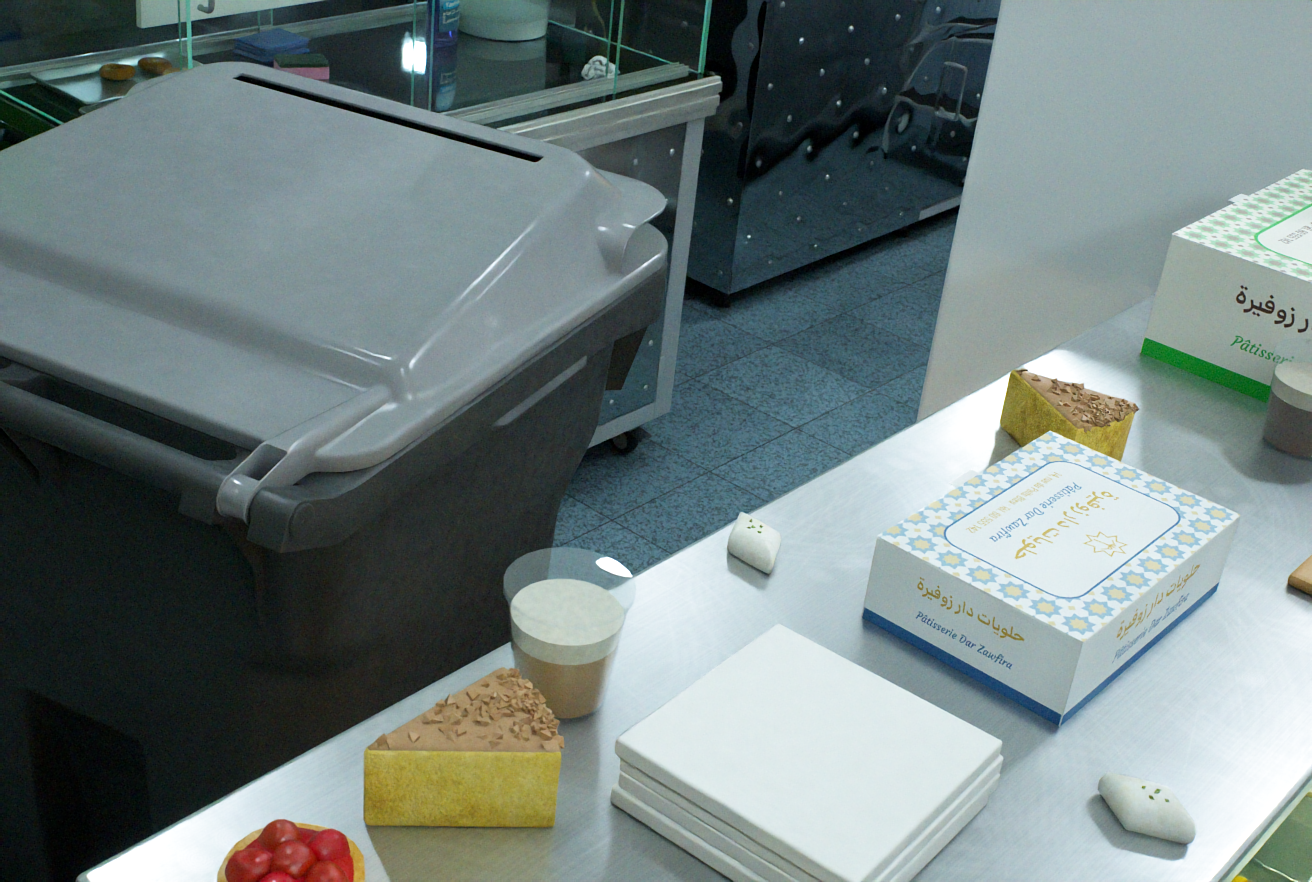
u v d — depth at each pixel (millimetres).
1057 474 1074
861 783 807
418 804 806
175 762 1904
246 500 1495
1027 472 1072
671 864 809
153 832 1992
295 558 1658
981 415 1271
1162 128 1748
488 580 2044
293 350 1724
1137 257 1813
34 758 2059
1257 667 1007
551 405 2033
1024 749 915
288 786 831
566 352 1908
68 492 1779
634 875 800
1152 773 907
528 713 817
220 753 1859
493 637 2123
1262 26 1647
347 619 1742
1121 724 944
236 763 1859
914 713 861
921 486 1164
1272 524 1165
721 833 800
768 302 4635
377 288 1799
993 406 1286
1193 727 948
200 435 1624
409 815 809
